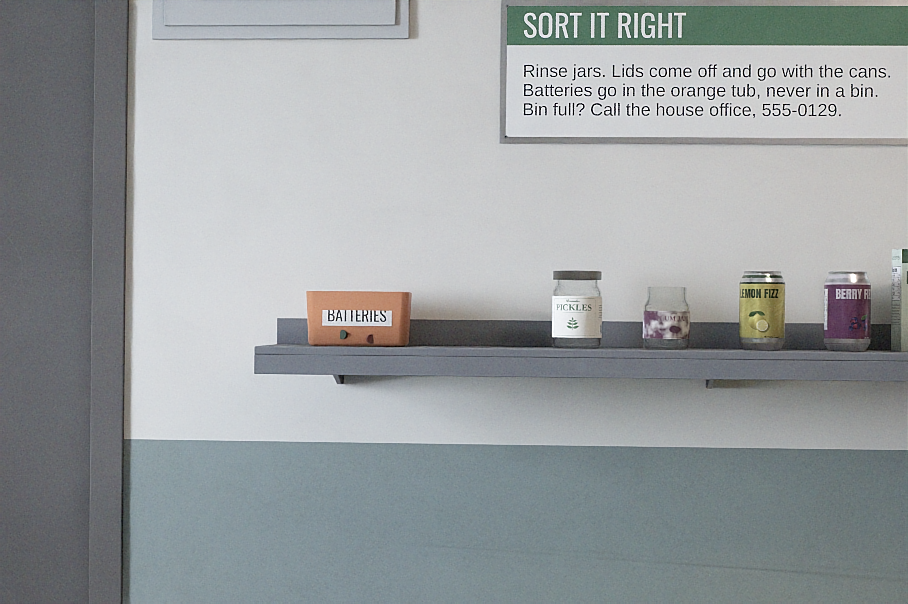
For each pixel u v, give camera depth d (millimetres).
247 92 2606
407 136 2589
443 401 2583
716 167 2559
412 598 2584
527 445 2574
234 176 2606
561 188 2574
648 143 2561
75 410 2723
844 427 2544
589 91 2566
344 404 2593
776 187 2553
